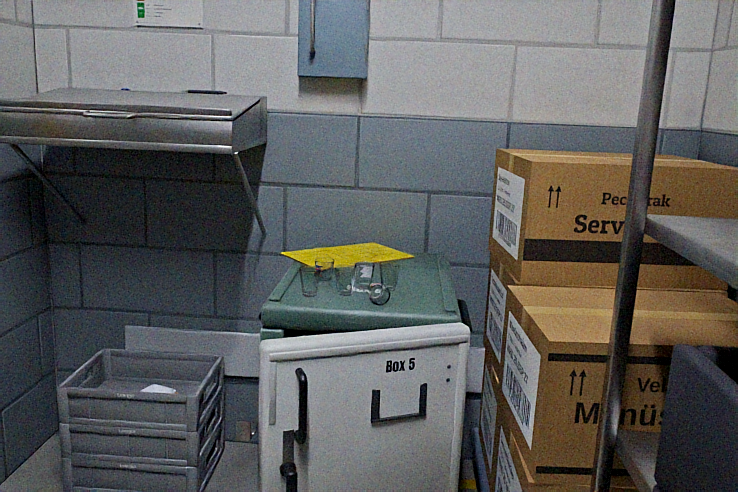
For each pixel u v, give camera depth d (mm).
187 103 1761
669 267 1628
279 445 1281
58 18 1996
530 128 1967
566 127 1959
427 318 1429
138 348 2193
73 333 2218
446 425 1406
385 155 2016
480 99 1959
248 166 2053
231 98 1851
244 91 2004
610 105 1938
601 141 1961
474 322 2111
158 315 2185
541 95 1946
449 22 1919
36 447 2158
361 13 1866
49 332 2198
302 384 1224
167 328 2179
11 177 1943
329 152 2025
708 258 873
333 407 1303
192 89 2015
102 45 2005
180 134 1640
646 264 1624
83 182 2103
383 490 1387
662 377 1264
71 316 2206
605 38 1898
